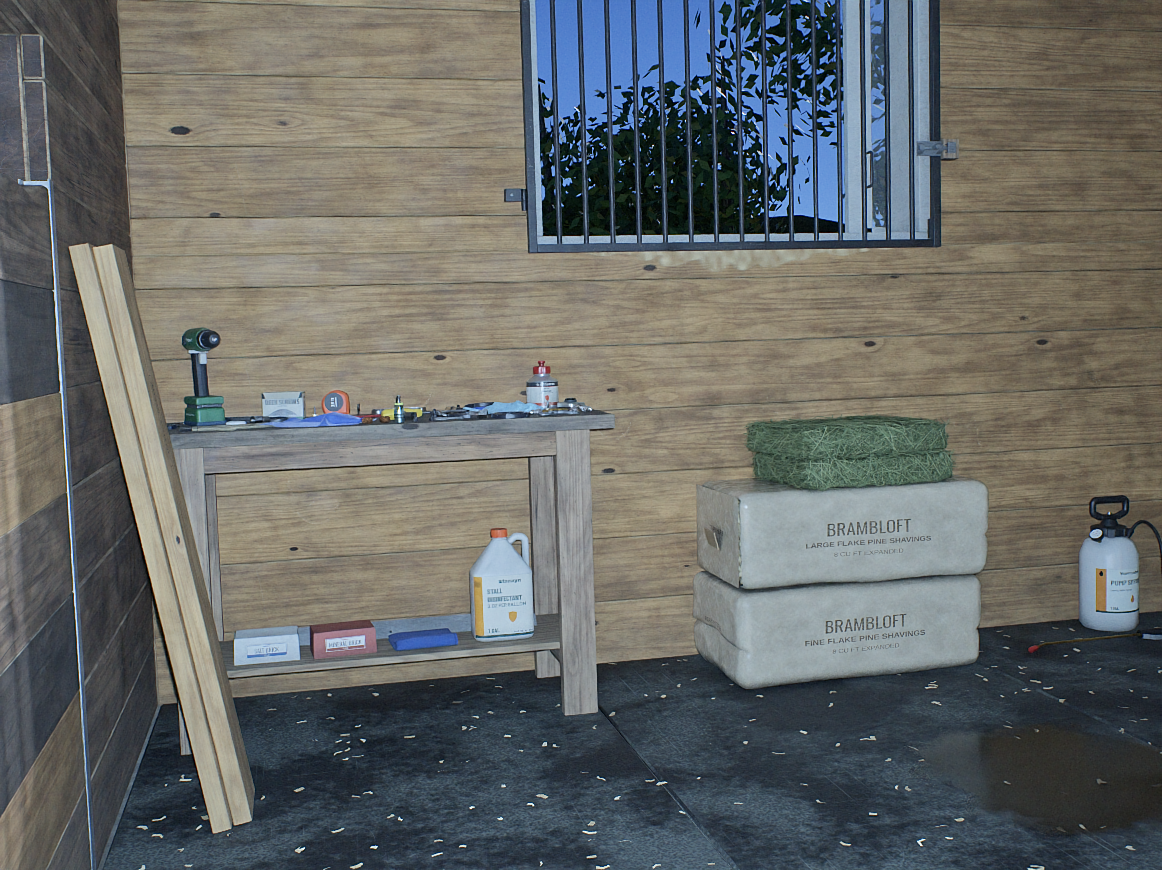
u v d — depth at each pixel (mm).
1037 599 3989
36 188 2111
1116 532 3835
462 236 3477
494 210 3493
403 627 3296
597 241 3563
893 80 3913
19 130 2177
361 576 3479
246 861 2329
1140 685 3268
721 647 3443
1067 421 3968
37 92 2179
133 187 3267
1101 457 4007
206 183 3309
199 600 2467
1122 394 4008
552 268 3543
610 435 3618
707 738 2949
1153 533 4073
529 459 3468
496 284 3509
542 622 3397
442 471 3511
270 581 3422
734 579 3341
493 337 3518
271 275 3364
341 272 3407
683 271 3635
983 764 2719
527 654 3607
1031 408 3934
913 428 3413
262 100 3327
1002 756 2766
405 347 3462
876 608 3385
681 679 3452
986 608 3948
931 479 3419
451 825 2471
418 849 2360
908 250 3797
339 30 3360
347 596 3474
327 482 3438
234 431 2891
